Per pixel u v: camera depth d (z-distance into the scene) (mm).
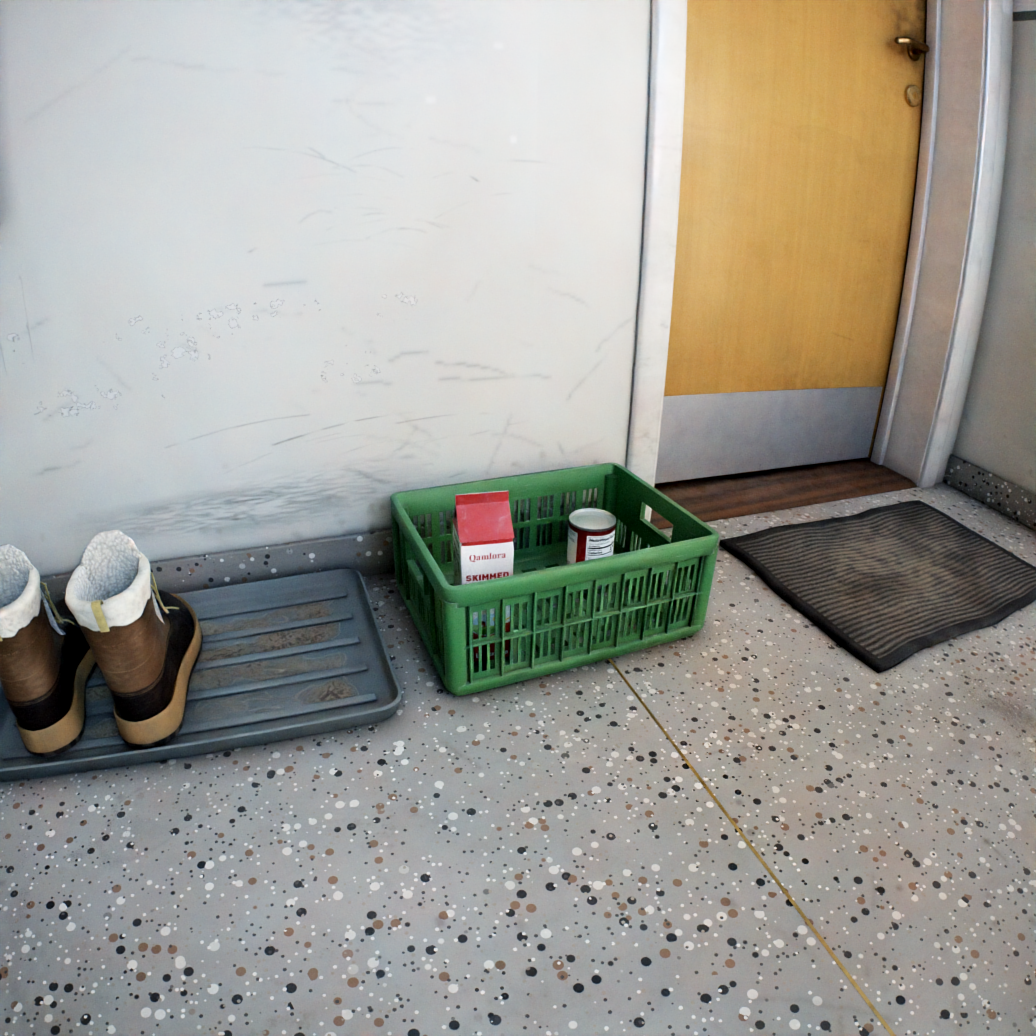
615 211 986
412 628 981
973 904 522
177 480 949
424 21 776
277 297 887
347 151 828
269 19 713
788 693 843
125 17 648
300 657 902
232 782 694
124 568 724
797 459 1554
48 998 428
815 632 969
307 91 775
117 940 497
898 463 1565
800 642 947
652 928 545
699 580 911
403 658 916
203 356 886
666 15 850
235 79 737
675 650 936
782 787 695
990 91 1077
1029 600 1010
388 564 1116
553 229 970
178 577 1001
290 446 987
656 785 708
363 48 770
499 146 889
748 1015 458
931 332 1394
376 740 770
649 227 1003
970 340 1374
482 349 1020
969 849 584
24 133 668
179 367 881
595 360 1090
